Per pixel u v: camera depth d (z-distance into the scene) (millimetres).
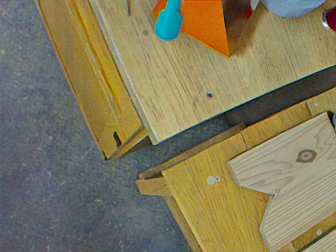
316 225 775
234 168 659
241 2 482
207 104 506
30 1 1034
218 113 515
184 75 486
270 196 714
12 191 1065
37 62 1075
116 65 477
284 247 739
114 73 493
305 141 730
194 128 1388
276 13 548
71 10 554
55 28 853
